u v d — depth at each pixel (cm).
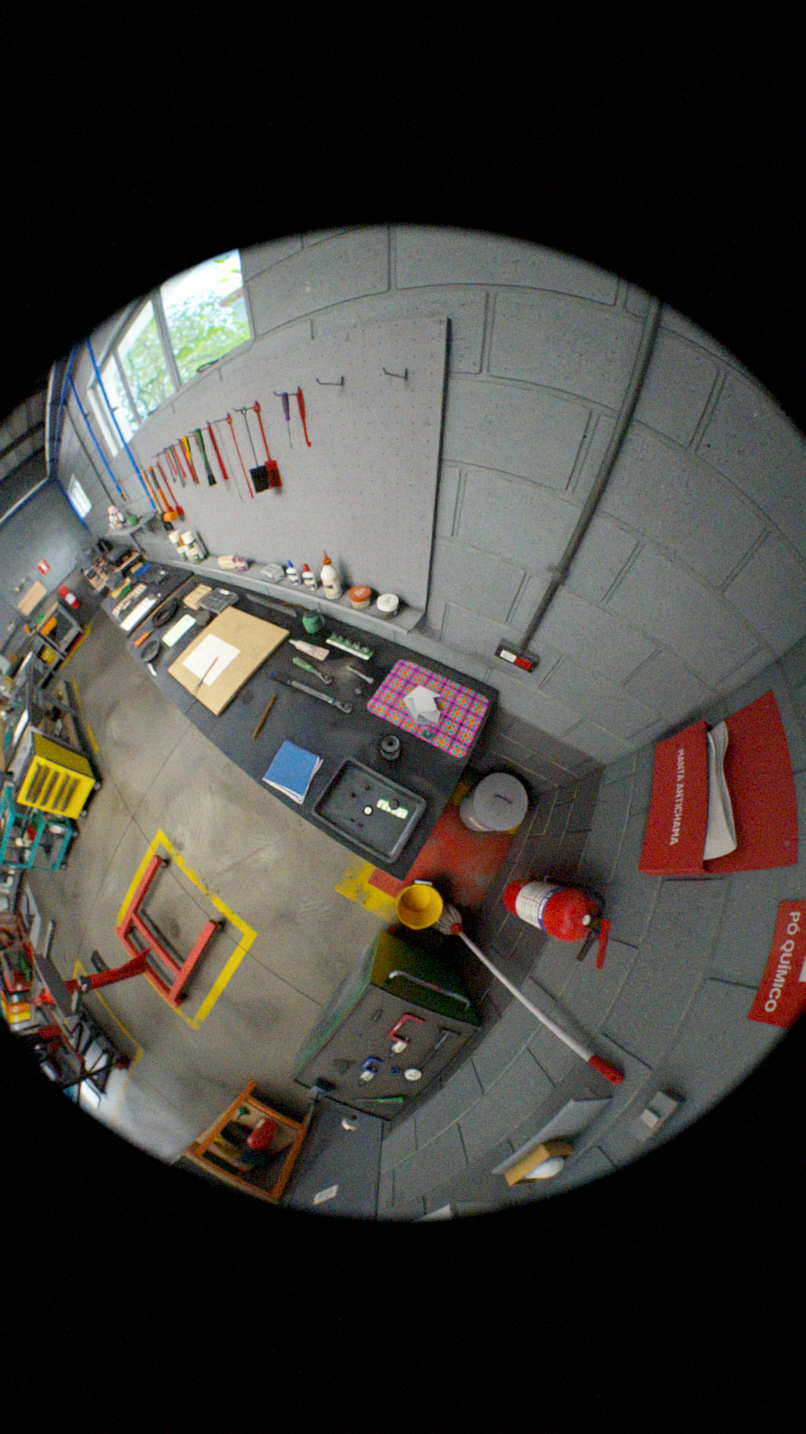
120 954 92.6
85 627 281.5
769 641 20.4
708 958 15.0
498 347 14.2
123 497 85.0
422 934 127.1
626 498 27.1
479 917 127.4
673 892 33.1
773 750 19.5
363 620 104.8
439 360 19.2
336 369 24.2
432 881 141.7
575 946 52.1
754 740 25.4
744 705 30.3
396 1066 45.0
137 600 134.2
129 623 122.2
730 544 17.6
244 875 139.5
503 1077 29.3
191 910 124.0
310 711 92.1
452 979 87.3
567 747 99.6
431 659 101.9
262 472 51.6
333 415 35.3
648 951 29.3
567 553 42.1
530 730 105.6
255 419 38.3
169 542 122.6
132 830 144.0
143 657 106.0
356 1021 54.8
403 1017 55.2
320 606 111.7
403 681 97.1
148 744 178.3
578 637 59.5
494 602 66.8
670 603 36.0
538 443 28.1
